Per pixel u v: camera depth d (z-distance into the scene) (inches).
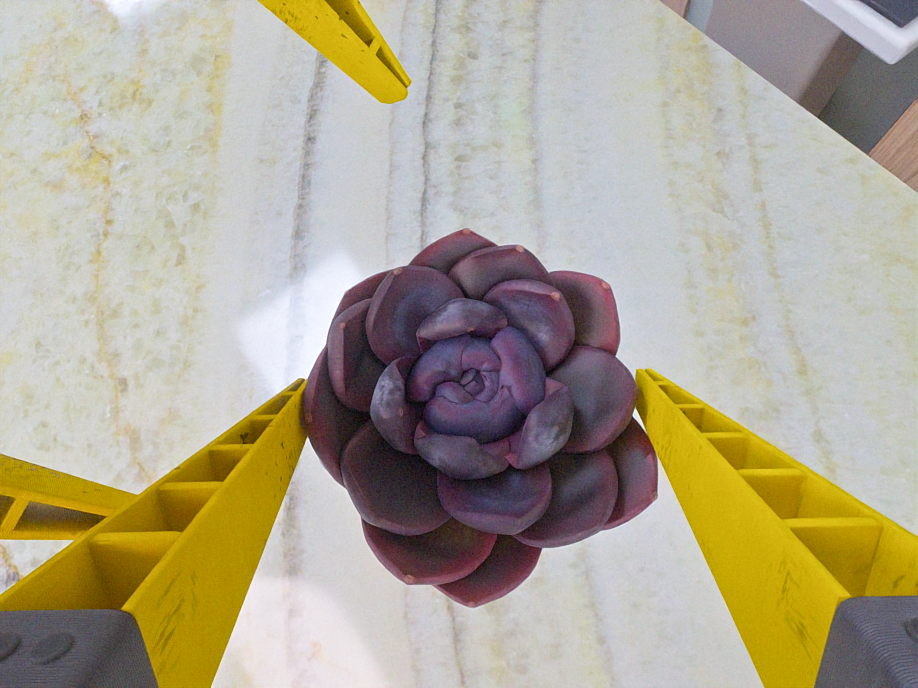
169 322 20.41
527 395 5.83
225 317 20.17
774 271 18.08
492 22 22.45
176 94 23.50
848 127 43.36
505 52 21.94
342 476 5.72
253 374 19.39
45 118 24.07
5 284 21.84
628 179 19.69
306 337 19.54
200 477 4.70
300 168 21.62
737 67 20.41
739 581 3.98
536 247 19.39
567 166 20.15
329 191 21.14
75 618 2.94
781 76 31.19
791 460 4.24
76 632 2.86
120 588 3.75
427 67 22.22
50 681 2.61
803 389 16.93
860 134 42.89
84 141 23.41
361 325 6.08
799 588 3.23
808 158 19.04
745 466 4.75
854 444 16.31
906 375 16.67
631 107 20.50
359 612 16.74
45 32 25.58
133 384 19.88
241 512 4.39
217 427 19.00
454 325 5.83
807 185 18.77
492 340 6.02
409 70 22.29
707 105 20.12
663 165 19.67
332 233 20.60
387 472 5.88
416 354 6.30
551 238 19.42
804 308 17.62
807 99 32.14
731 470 4.13
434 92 21.83
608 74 21.04
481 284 6.47
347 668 16.34
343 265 20.16
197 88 23.45
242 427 5.27
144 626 3.08
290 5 4.83
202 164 22.28
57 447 19.56
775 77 31.56
